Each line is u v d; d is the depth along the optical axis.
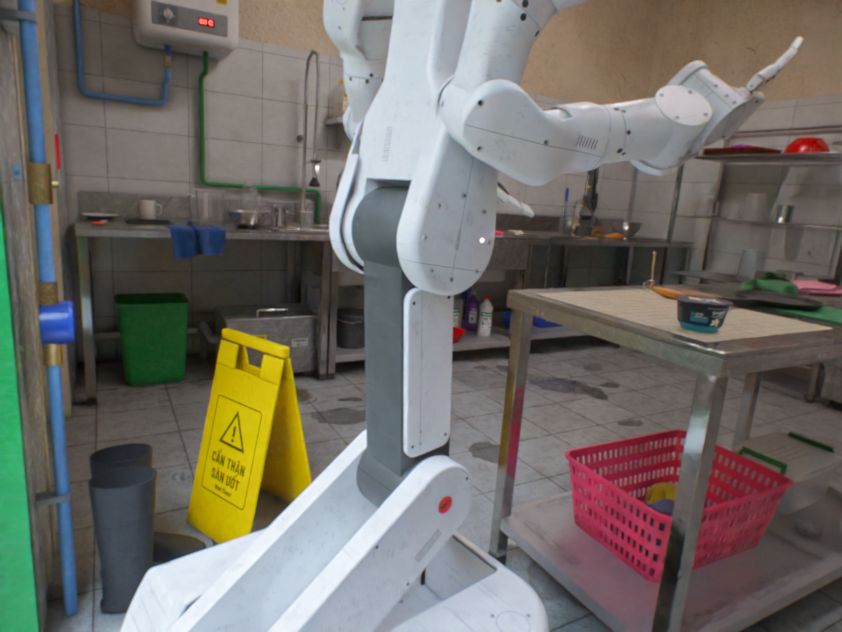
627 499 1.351
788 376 3.720
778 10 3.756
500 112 0.640
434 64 0.749
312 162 3.137
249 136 3.235
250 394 1.602
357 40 0.972
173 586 0.915
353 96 1.071
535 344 4.108
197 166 3.136
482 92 0.628
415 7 0.773
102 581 1.324
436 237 0.742
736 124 0.834
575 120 0.700
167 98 2.960
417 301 0.814
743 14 3.958
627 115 0.726
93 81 2.821
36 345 1.392
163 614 0.880
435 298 0.836
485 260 0.810
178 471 2.005
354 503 0.970
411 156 0.769
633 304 1.370
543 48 4.086
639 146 0.742
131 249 3.066
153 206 2.921
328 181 3.519
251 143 3.248
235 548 1.020
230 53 2.894
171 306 2.745
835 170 3.503
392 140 0.803
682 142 0.755
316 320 3.040
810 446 1.829
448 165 0.729
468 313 3.804
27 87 1.077
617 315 1.221
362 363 3.384
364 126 0.858
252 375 1.608
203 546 1.573
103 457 1.434
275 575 0.895
